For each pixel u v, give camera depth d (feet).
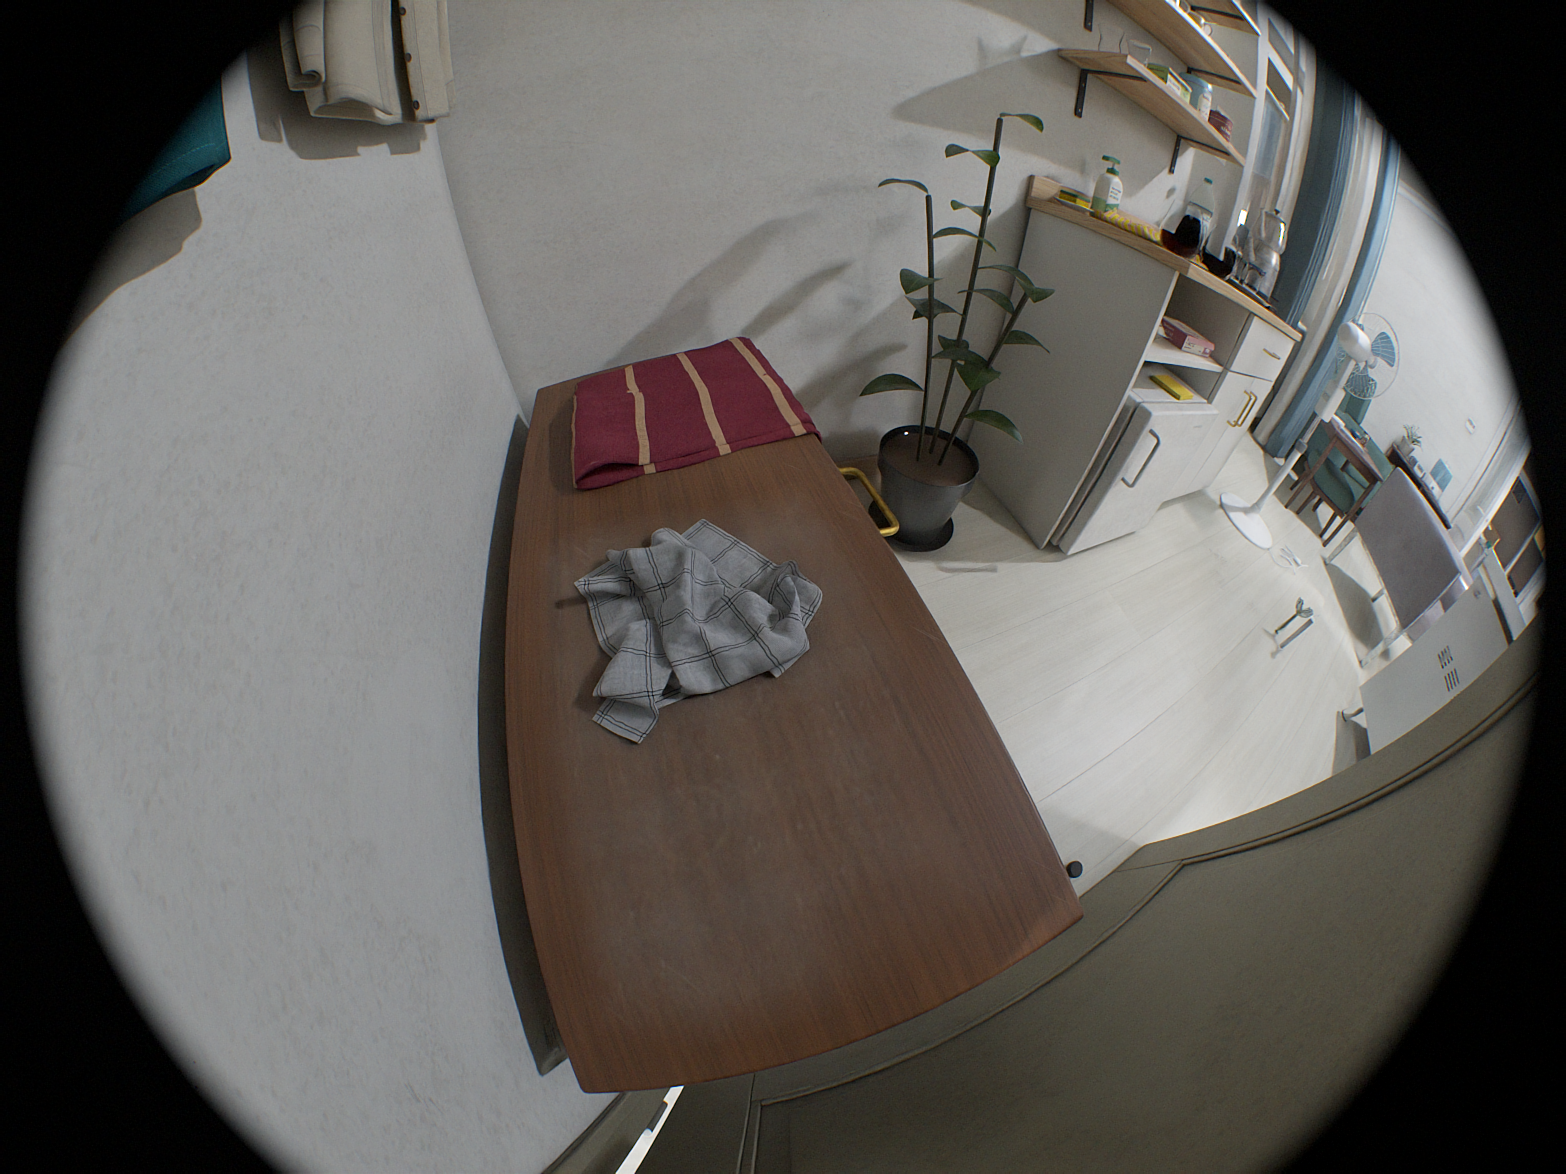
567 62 0.997
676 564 1.401
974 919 0.872
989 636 3.234
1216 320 2.229
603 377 2.367
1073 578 3.569
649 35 1.002
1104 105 1.456
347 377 0.809
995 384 3.626
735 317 2.686
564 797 1.062
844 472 1.894
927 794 1.077
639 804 1.064
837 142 1.819
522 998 0.837
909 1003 0.757
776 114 1.603
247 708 0.401
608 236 1.968
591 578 1.382
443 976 0.613
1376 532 2.541
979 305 3.066
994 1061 0.874
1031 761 2.646
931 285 2.128
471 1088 0.428
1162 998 0.675
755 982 0.805
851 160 1.936
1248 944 0.578
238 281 0.292
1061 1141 0.352
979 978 0.777
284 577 0.568
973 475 3.243
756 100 1.504
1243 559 3.780
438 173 1.160
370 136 0.543
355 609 0.815
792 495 1.737
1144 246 1.633
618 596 1.442
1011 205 2.320
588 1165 0.474
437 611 1.244
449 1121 0.296
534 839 0.986
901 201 2.230
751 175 1.909
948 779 1.098
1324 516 4.627
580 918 0.874
